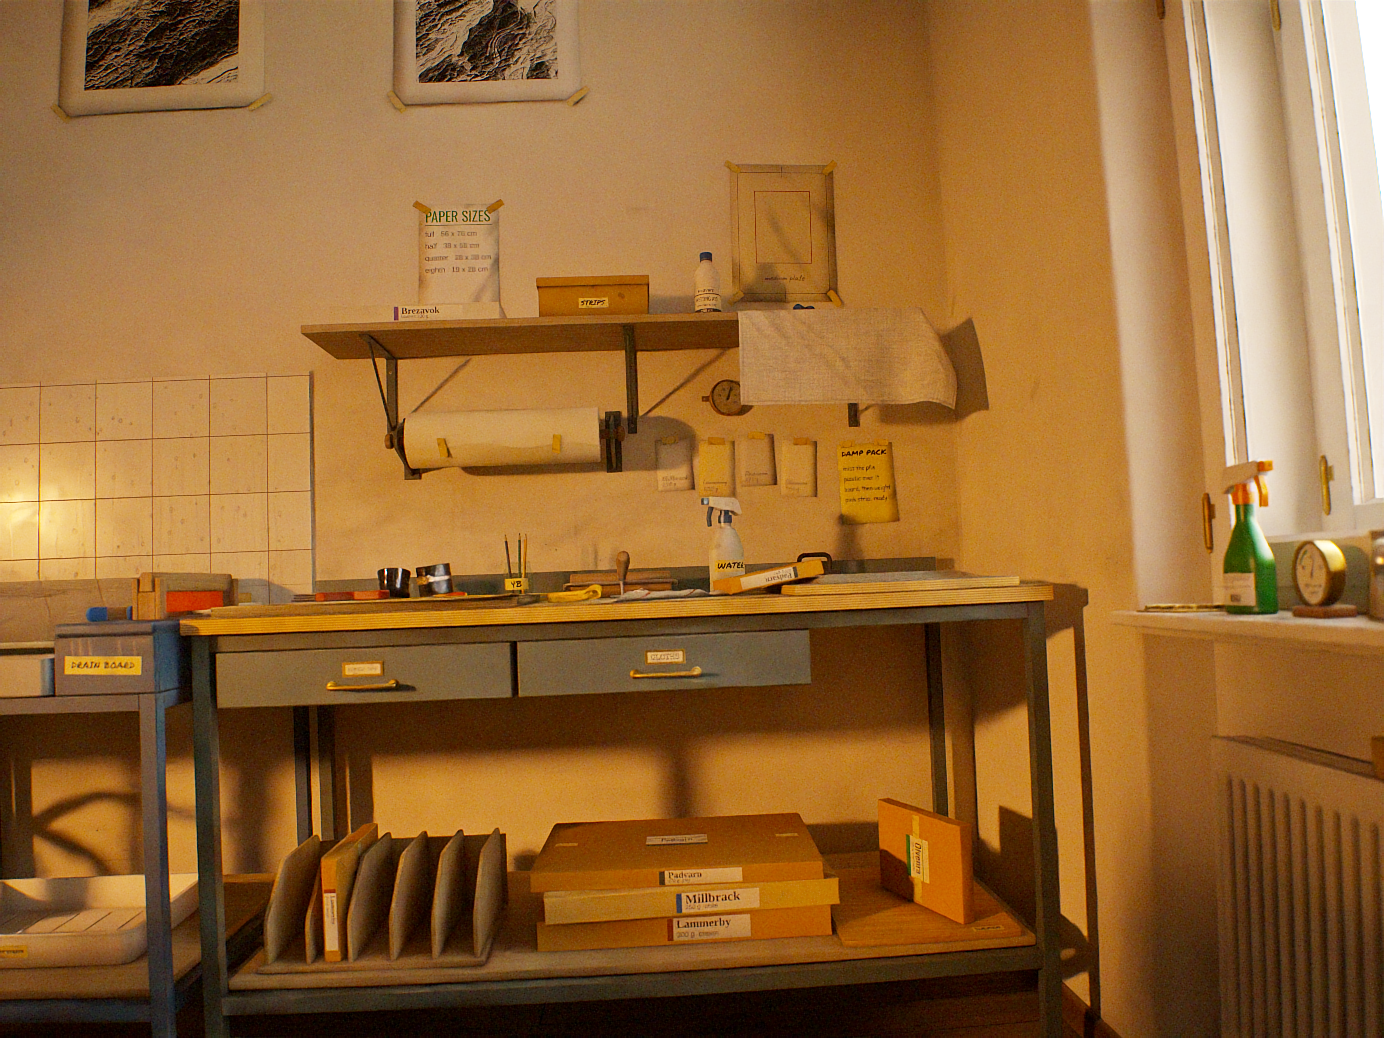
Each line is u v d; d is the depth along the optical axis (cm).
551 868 183.4
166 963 156.6
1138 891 161.8
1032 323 199.3
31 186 241.7
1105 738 173.1
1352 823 114.6
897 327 223.9
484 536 242.7
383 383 243.6
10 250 240.4
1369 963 111.2
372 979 167.7
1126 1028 166.3
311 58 247.8
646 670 170.1
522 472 244.2
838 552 247.3
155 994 155.7
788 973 168.6
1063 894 192.7
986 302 225.4
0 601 205.0
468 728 239.5
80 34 244.5
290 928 181.7
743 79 253.8
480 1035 193.2
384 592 188.1
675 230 250.2
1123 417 163.1
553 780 239.9
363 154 247.0
